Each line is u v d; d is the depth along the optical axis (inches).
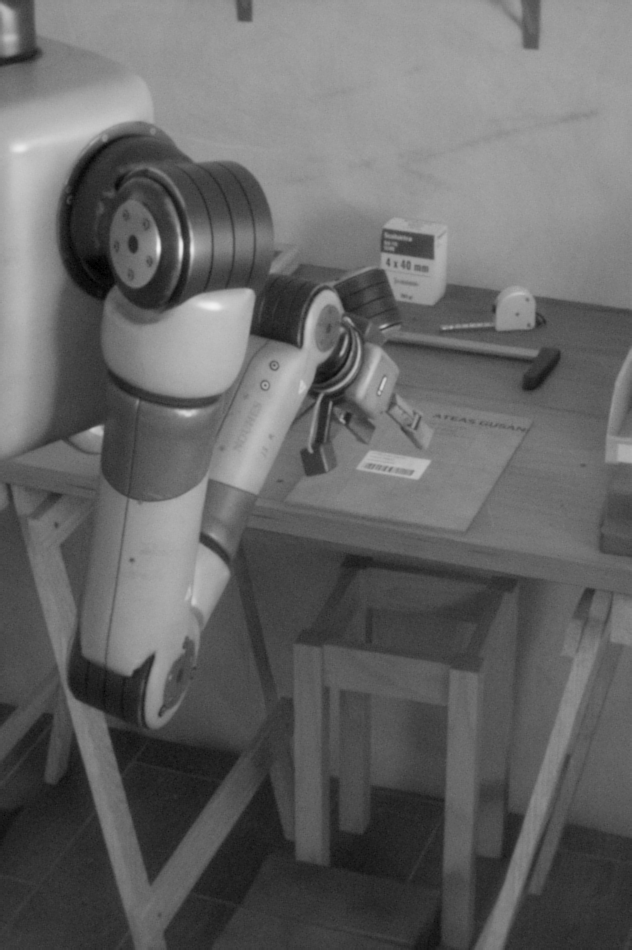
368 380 71.24
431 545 86.22
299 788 112.23
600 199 108.47
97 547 61.13
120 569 60.72
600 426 95.58
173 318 56.89
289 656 126.16
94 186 58.12
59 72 60.37
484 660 107.51
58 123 57.92
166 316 57.00
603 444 93.84
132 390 58.54
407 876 119.13
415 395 98.63
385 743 126.18
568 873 119.29
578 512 87.80
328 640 109.12
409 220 109.69
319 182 113.96
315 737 110.66
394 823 123.87
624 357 102.96
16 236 57.95
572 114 107.42
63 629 98.63
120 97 59.41
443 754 124.92
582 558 84.14
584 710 120.27
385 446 93.22
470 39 107.90
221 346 57.76
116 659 61.82
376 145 111.98
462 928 112.53
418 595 116.04
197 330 57.13
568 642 88.37
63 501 98.22
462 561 85.98
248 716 128.89
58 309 59.72
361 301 80.67
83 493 91.47
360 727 120.01
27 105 57.65
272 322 68.02
